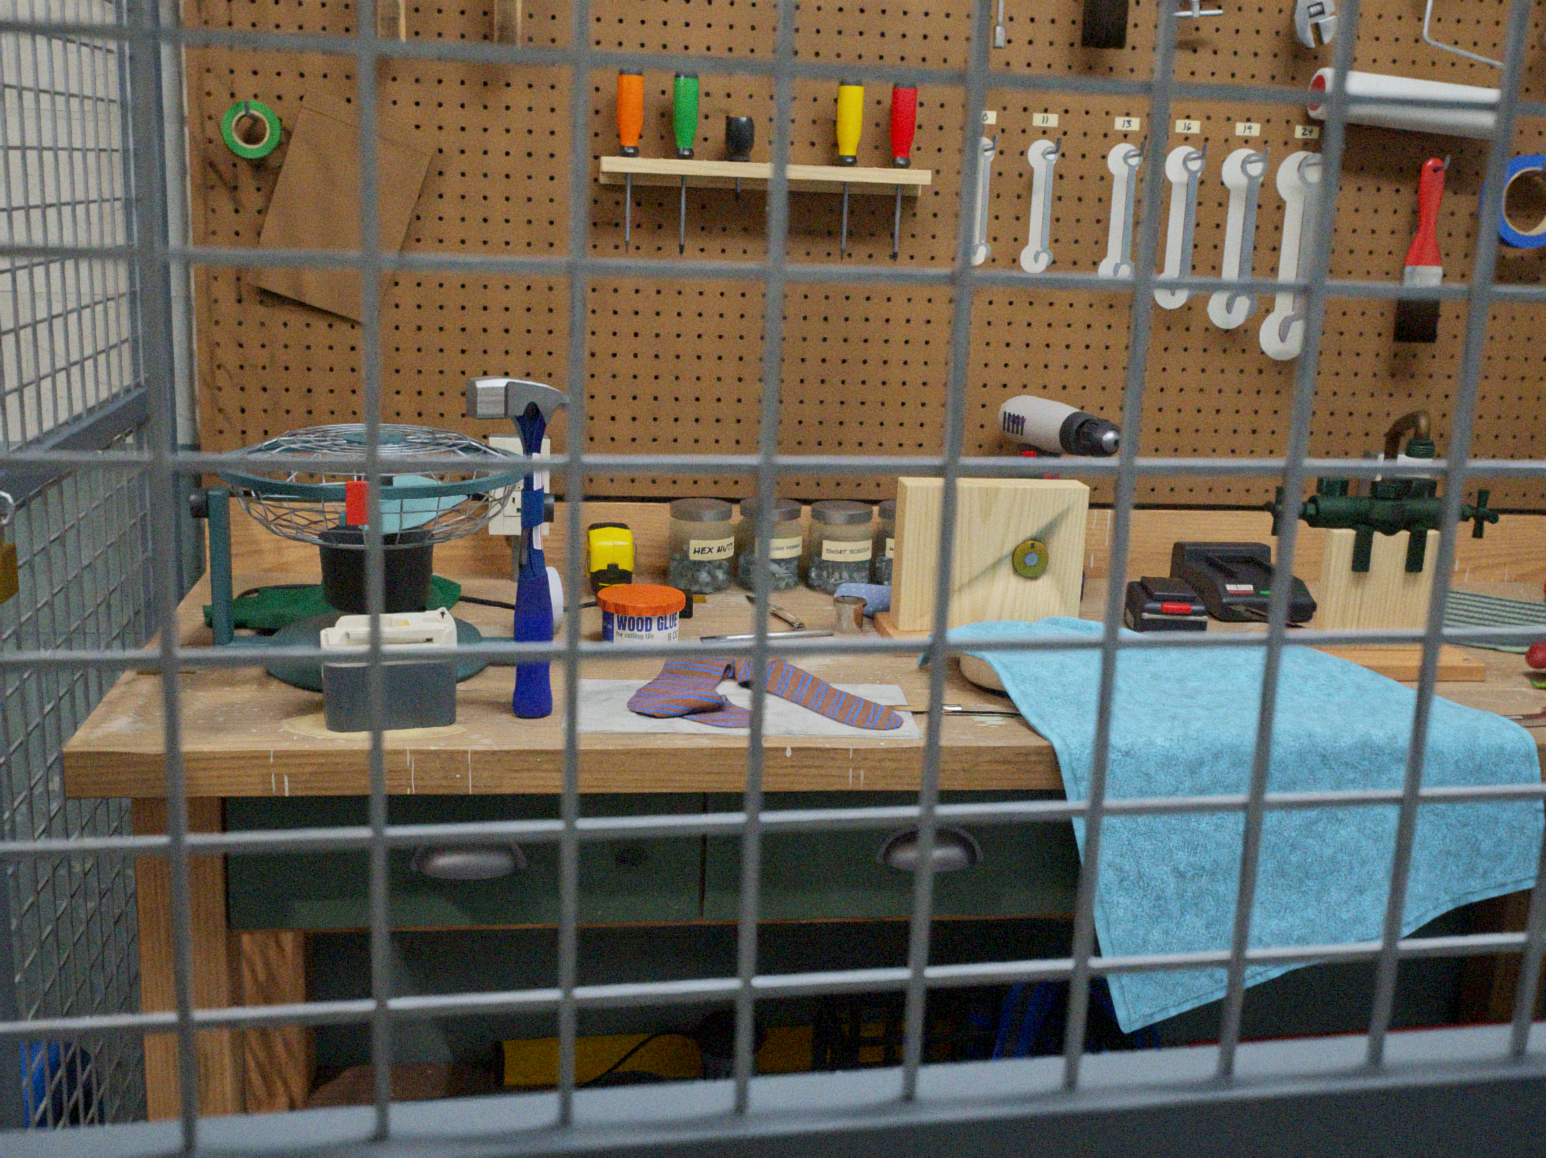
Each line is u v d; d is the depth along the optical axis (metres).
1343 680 1.670
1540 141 2.091
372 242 0.402
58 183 1.539
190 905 1.497
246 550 2.005
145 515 1.959
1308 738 1.545
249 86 1.879
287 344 1.951
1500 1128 0.518
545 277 1.971
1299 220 2.073
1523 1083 0.516
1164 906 1.557
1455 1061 0.521
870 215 2.004
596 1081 2.100
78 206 1.908
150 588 1.934
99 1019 0.440
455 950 2.183
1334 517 1.761
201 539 2.015
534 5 1.898
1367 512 1.765
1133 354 0.448
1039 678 1.585
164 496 0.406
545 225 1.957
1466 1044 0.532
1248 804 0.491
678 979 2.234
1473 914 2.330
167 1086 1.534
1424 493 1.786
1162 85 0.431
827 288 2.018
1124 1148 0.492
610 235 1.969
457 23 1.892
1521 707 1.682
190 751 1.413
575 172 0.407
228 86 1.876
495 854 1.509
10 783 1.412
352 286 1.935
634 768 1.468
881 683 1.672
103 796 1.413
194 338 1.959
